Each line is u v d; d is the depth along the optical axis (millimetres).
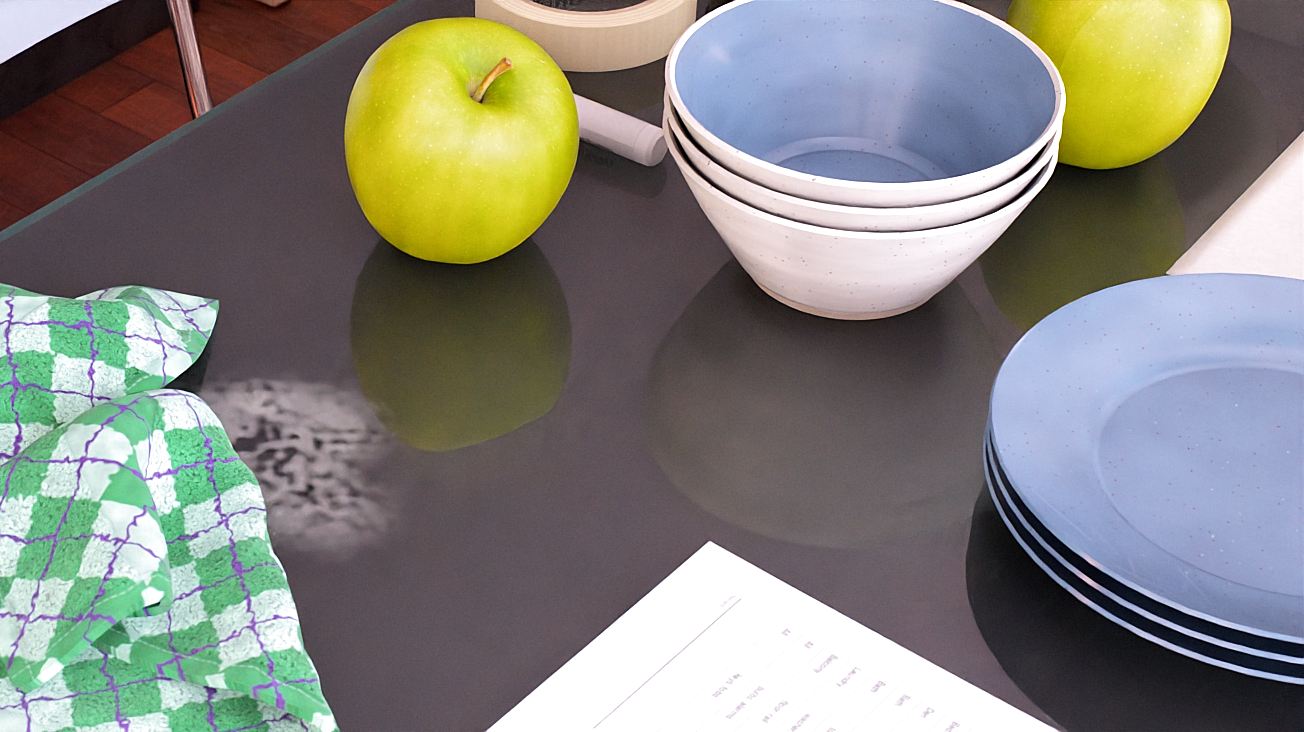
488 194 999
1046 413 913
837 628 870
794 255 971
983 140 1023
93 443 892
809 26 1055
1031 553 870
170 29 2751
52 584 865
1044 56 1005
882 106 1056
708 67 1032
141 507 870
